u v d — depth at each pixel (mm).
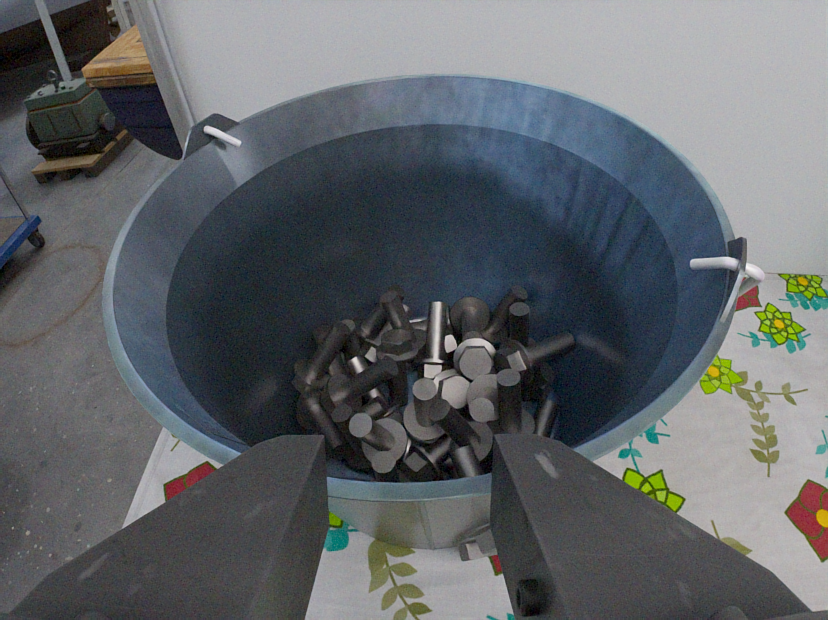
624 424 146
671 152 258
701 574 59
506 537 96
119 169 2467
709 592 55
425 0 350
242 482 91
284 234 377
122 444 1272
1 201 2436
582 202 335
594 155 314
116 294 214
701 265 194
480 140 370
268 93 422
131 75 832
